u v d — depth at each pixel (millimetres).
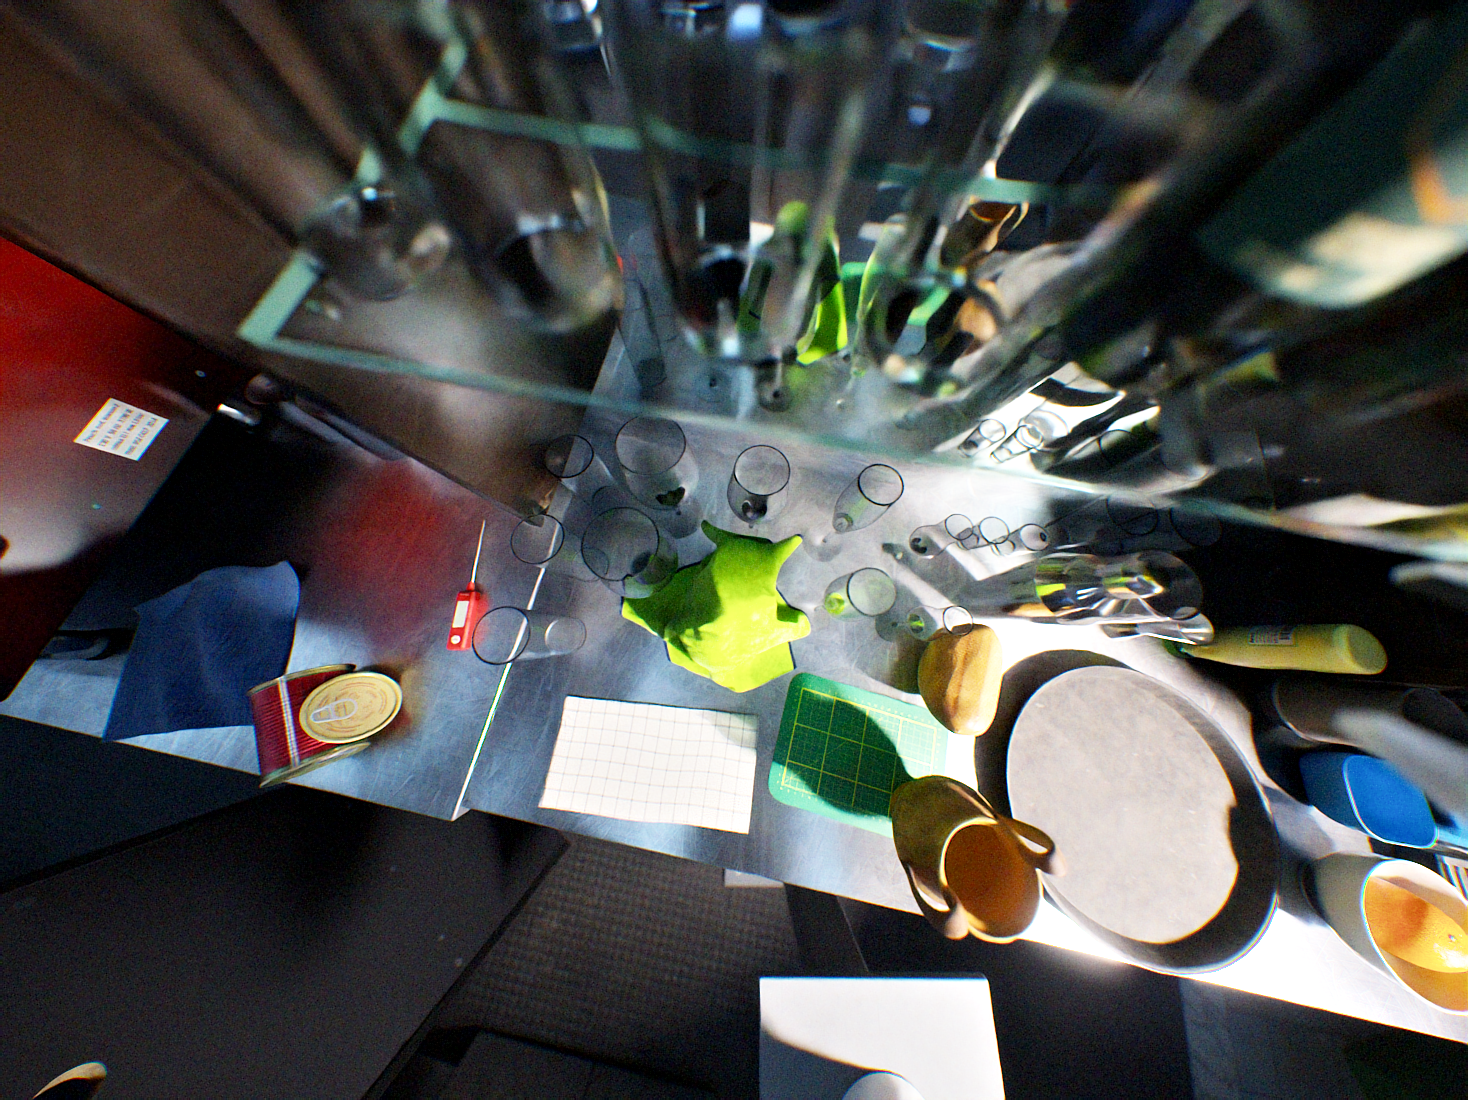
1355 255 99
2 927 429
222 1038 474
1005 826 314
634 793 428
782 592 505
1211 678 477
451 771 438
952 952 1093
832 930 661
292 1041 510
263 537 522
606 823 423
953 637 426
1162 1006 1061
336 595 498
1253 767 447
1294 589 495
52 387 387
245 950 542
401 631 485
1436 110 80
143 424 448
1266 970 390
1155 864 413
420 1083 888
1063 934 397
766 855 416
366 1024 570
